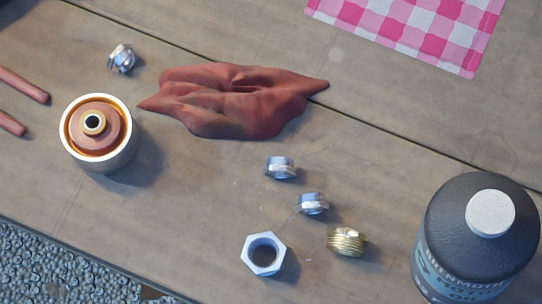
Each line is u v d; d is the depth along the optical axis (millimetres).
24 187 1064
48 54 1101
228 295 1026
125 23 1109
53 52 1102
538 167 1047
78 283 1931
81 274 1935
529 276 1019
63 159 1070
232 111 1036
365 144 1061
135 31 1105
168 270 1036
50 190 1062
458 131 1060
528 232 860
